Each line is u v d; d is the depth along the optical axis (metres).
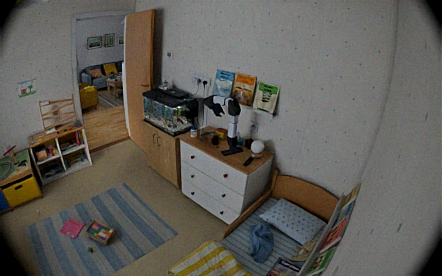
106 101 5.364
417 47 0.366
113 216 2.064
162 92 2.506
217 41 2.066
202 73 2.321
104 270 1.442
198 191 2.233
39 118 2.245
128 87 3.190
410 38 0.480
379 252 0.234
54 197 2.093
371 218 0.430
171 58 2.556
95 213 2.043
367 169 1.177
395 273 0.137
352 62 1.329
